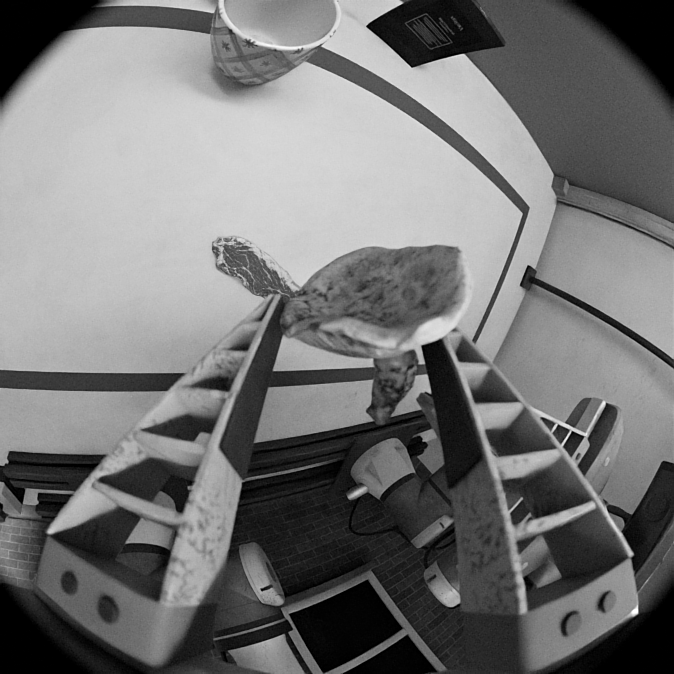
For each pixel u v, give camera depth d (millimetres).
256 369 67
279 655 144
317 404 424
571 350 546
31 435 189
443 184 324
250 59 106
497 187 377
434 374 77
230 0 71
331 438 465
